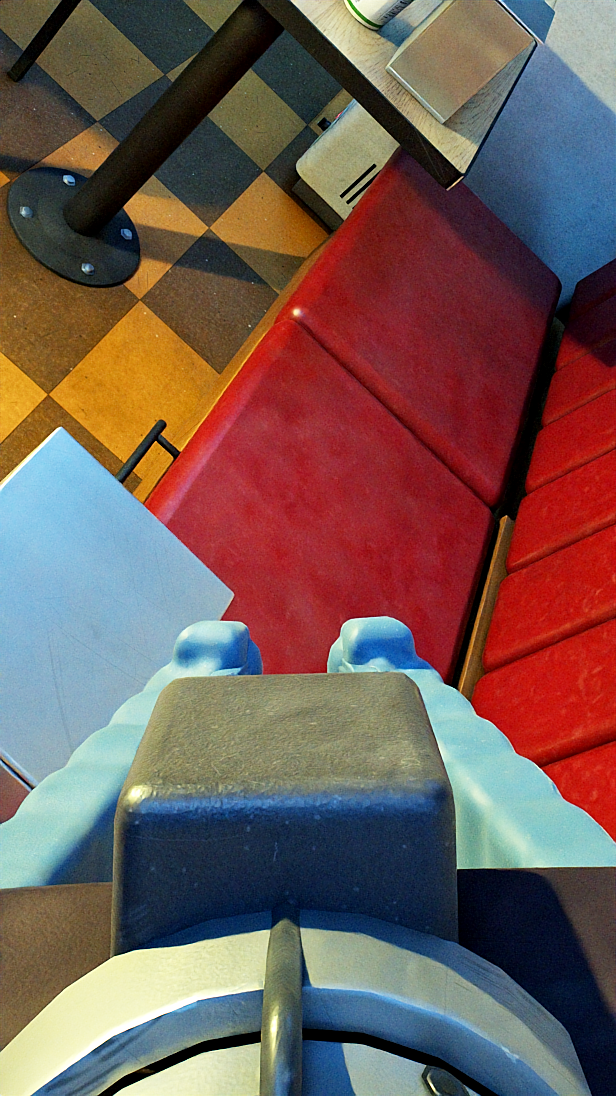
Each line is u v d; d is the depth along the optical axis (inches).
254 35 65.74
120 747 8.08
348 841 4.04
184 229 85.91
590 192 89.65
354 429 55.70
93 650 18.29
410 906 4.03
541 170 90.04
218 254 86.89
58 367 69.48
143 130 71.15
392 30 59.24
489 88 63.68
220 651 9.69
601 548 51.09
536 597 51.76
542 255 93.43
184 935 3.95
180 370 76.43
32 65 85.54
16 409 65.54
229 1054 3.48
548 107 87.51
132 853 4.00
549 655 47.46
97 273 76.14
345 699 4.98
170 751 4.40
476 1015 3.68
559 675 45.87
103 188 73.92
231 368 71.34
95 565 19.24
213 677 5.32
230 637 9.74
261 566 46.32
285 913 3.93
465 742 8.14
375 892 4.03
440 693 9.14
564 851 6.46
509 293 75.66
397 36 59.22
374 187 73.32
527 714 45.38
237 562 45.59
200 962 3.75
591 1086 3.82
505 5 52.55
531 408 74.44
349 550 50.36
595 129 87.19
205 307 82.09
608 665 44.12
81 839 6.77
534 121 88.36
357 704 4.91
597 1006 4.21
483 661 51.17
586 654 45.68
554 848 6.51
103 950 4.58
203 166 92.61
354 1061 3.45
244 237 90.51
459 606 53.16
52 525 19.14
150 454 70.24
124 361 73.46
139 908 3.99
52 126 82.81
